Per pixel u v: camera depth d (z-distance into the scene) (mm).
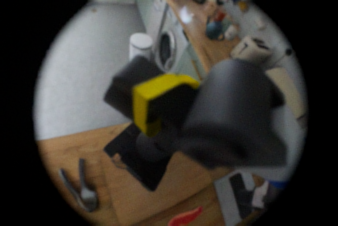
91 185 354
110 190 350
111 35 1794
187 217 391
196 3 1140
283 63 801
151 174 187
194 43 828
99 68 1513
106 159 381
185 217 390
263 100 72
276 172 76
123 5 2219
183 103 117
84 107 1278
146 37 1373
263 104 71
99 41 1681
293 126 86
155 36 1538
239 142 66
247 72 81
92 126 1233
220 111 66
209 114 68
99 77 1467
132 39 1301
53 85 1245
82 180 333
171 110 108
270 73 714
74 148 379
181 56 1088
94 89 1390
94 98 1350
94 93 1372
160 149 160
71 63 1417
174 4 978
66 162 354
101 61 1562
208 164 90
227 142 66
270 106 74
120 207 339
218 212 436
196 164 466
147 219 363
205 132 73
